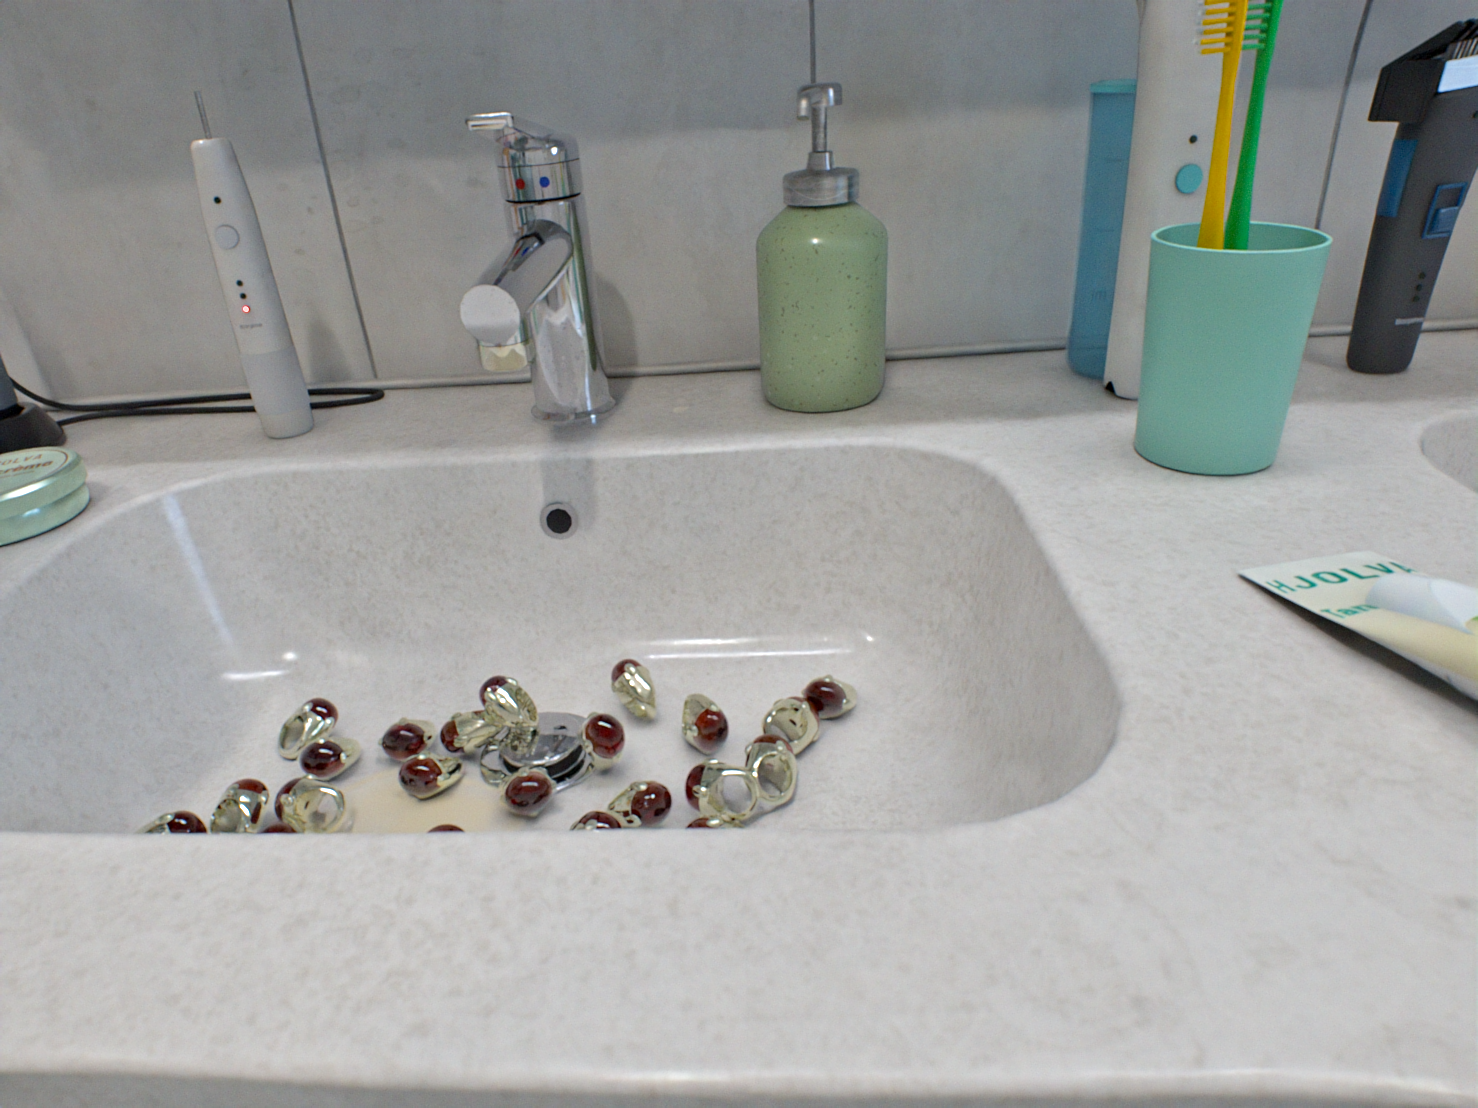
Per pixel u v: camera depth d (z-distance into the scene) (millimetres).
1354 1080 182
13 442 571
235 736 502
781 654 518
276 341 550
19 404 599
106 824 434
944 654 472
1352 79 526
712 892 237
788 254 500
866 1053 196
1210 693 290
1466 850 228
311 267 621
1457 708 273
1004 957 214
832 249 493
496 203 594
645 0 536
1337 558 347
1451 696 278
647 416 558
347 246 613
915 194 573
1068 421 495
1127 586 348
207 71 569
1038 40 530
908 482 492
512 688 462
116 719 466
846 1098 191
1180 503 402
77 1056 210
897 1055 195
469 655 538
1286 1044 188
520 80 560
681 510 517
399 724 466
